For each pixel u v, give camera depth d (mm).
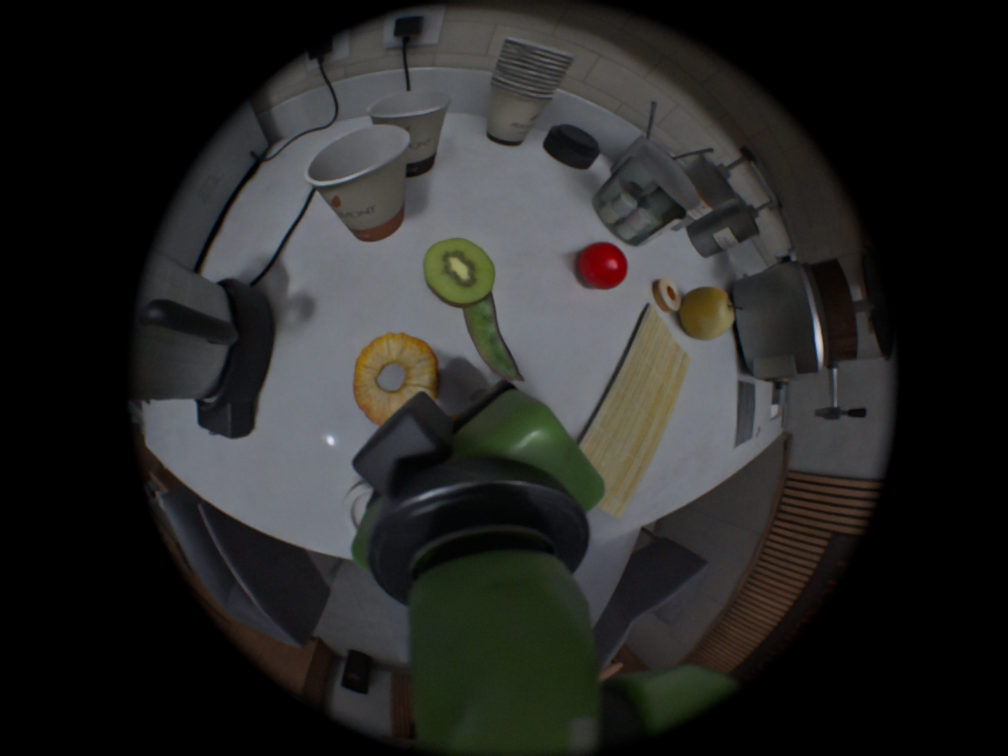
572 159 220
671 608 690
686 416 267
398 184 117
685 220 254
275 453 128
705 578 794
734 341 343
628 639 1087
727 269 373
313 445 143
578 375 215
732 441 327
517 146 214
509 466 55
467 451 63
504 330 196
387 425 61
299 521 128
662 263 271
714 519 945
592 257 182
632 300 243
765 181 83
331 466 147
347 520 132
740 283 313
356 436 156
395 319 170
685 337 274
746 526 690
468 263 153
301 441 139
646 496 239
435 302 180
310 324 146
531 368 201
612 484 211
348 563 818
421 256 177
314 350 148
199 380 52
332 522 141
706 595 705
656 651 722
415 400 73
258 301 109
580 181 238
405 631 218
